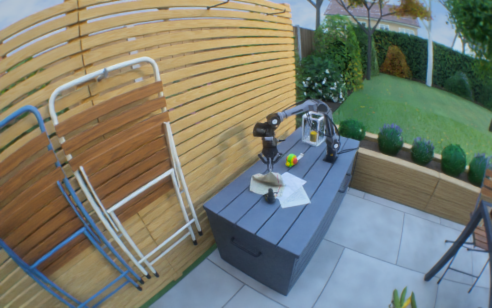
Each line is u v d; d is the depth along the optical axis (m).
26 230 0.358
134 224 0.835
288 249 0.761
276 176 1.021
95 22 0.453
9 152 0.325
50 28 0.324
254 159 1.494
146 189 0.799
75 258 0.588
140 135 0.683
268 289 1.097
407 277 0.904
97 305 0.639
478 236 0.525
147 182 0.848
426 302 0.671
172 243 1.057
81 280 0.608
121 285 0.769
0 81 0.231
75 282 0.579
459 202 1.027
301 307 0.954
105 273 0.722
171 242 1.049
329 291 1.010
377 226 1.364
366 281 0.998
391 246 1.168
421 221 1.263
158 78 0.683
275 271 0.937
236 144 1.288
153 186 0.827
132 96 0.614
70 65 0.447
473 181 0.966
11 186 0.305
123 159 0.657
